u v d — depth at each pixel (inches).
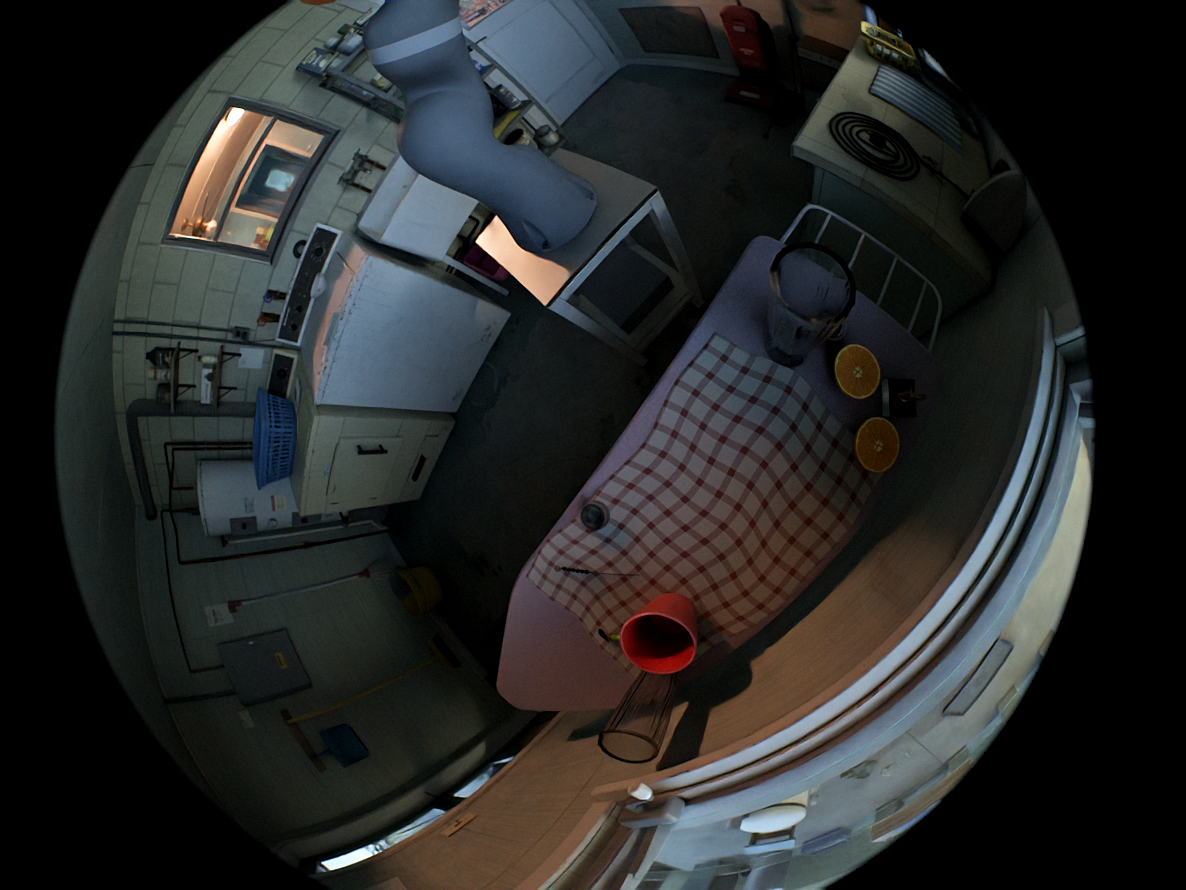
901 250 12.87
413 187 36.28
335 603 63.05
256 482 48.03
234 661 27.36
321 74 15.64
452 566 78.15
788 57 21.79
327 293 44.28
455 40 6.65
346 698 43.79
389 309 45.39
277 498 56.11
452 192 41.81
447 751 46.42
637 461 19.04
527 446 65.81
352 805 19.85
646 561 18.64
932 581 6.22
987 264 5.54
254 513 50.12
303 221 40.10
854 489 12.87
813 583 16.48
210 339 35.64
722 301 16.51
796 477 14.61
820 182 14.32
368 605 69.76
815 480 14.06
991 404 6.05
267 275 40.88
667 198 50.89
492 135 14.86
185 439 38.38
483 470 71.83
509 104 43.66
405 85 9.25
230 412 46.02
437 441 74.09
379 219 48.24
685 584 17.40
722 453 16.64
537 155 18.77
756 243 15.22
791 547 14.53
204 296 29.98
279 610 49.04
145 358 20.83
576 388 60.46
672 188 50.23
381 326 46.26
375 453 56.56
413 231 42.23
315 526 77.06
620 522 19.51
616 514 19.63
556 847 6.89
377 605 71.71
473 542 73.85
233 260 31.93
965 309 10.18
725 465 16.56
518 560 67.14
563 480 61.71
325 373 42.75
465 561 75.52
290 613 50.91
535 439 64.86
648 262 40.67
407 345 52.80
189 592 29.47
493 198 20.05
